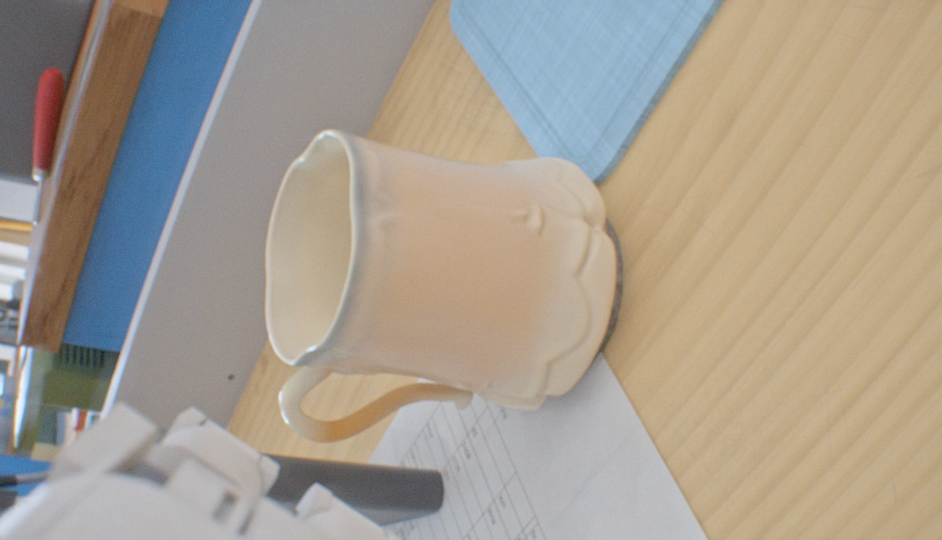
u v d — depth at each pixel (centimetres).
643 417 25.9
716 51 26.1
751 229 23.7
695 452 23.9
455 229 24.0
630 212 28.2
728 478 22.7
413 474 33.8
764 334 22.7
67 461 5.6
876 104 20.8
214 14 59.7
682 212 26.2
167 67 61.1
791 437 21.3
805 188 22.4
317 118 46.1
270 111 44.9
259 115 44.9
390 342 24.0
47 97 66.7
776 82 23.8
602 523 26.4
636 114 28.3
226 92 43.4
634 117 28.3
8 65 70.3
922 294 18.8
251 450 11.2
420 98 43.0
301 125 46.1
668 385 25.3
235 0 59.5
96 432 6.2
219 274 50.7
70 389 79.5
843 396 20.2
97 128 60.6
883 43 20.9
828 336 20.9
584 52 31.4
